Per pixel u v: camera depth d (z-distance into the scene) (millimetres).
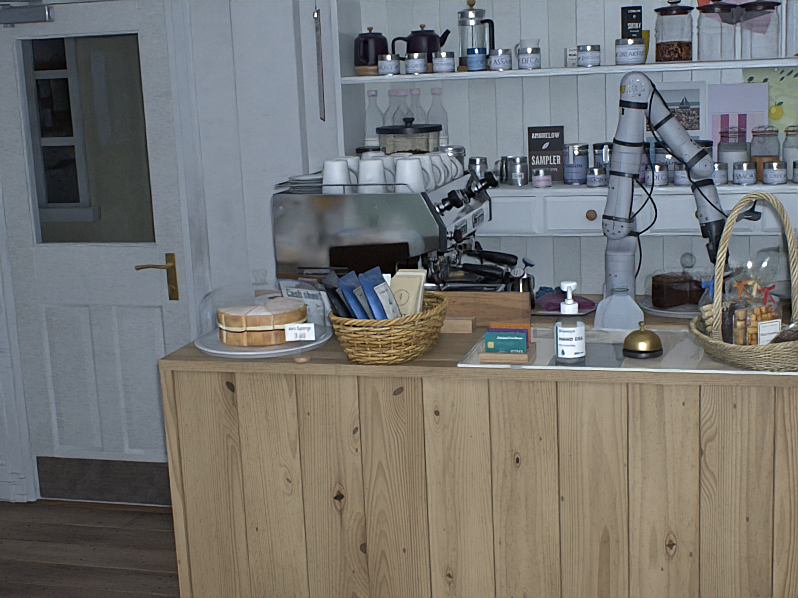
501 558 2566
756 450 2374
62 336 4854
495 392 2496
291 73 4294
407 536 2615
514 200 3945
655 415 2415
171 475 2732
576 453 2475
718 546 2434
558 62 4085
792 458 2358
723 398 2372
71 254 4762
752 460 2380
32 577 4283
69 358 4865
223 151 4499
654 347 2465
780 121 3930
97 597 4096
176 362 2664
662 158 3902
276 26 4275
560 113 4117
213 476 2715
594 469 2472
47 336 4882
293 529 2687
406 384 2545
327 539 2669
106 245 4720
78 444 4943
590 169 3886
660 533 2461
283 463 2661
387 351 2517
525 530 2539
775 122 3934
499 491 2537
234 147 4484
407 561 2627
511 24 4102
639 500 2459
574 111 4103
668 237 4103
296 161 4355
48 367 4903
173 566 4323
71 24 4565
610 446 2453
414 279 2715
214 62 4439
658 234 3852
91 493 4958
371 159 3193
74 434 4931
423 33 4058
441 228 3089
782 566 2406
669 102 4004
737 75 3939
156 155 4578
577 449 2473
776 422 2353
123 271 4715
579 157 3971
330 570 2682
